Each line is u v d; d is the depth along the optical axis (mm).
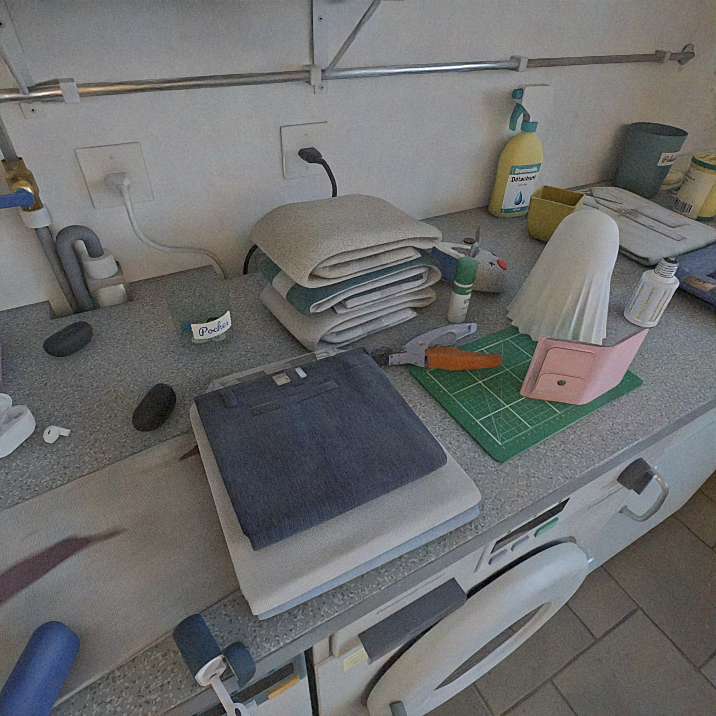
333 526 402
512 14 817
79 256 703
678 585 1293
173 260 780
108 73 591
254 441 444
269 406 479
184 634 326
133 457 491
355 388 505
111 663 348
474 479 489
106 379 587
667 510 1248
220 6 607
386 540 394
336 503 396
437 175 948
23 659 307
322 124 759
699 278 768
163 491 464
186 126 671
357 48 723
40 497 454
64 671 328
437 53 792
